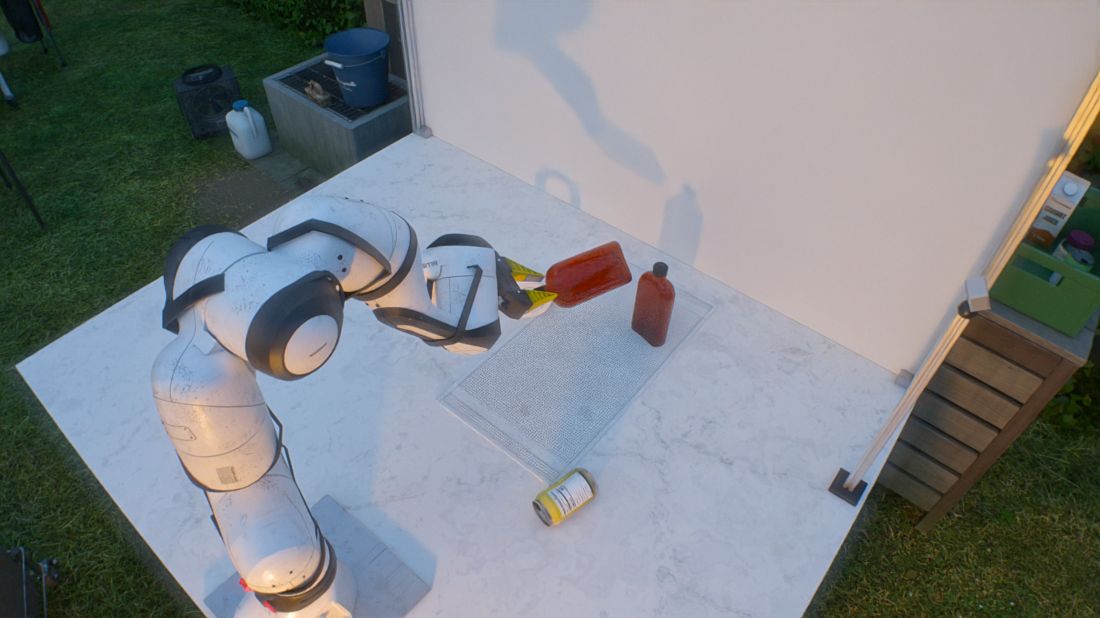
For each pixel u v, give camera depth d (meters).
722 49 1.332
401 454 1.336
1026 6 0.946
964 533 2.025
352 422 1.386
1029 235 1.678
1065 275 1.387
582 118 1.686
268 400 1.419
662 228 1.720
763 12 1.233
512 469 1.317
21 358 2.452
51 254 2.874
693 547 1.208
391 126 3.026
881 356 1.491
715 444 1.361
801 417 1.409
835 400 1.440
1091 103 0.938
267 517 0.814
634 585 1.159
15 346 2.488
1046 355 1.462
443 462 1.325
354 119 2.934
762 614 1.122
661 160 1.597
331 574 1.026
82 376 1.451
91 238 2.936
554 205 1.897
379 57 2.802
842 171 1.309
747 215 1.523
